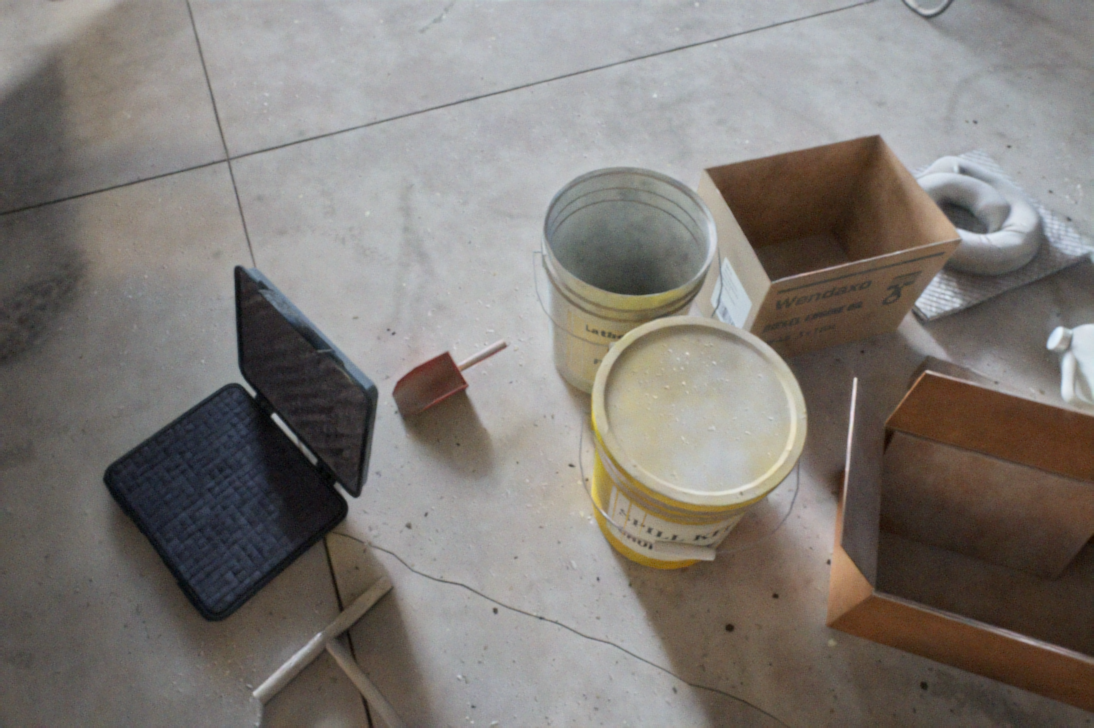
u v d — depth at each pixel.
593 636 1.235
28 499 1.343
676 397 1.073
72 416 1.437
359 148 1.874
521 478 1.389
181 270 1.643
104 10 2.169
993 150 1.931
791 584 1.291
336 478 1.339
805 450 1.436
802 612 1.265
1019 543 1.276
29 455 1.390
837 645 1.237
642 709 1.176
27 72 2.003
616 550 1.318
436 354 1.537
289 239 1.700
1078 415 1.090
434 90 2.008
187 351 1.526
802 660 1.222
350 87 2.006
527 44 2.132
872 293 1.426
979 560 1.320
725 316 1.495
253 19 2.166
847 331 1.533
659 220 1.409
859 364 1.550
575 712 1.171
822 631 1.249
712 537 1.162
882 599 1.085
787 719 1.173
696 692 1.191
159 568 1.280
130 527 1.318
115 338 1.539
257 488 1.335
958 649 1.152
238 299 1.327
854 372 1.538
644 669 1.209
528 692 1.185
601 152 1.888
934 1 2.308
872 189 1.565
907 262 1.364
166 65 2.038
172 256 1.664
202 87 1.991
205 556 1.265
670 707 1.178
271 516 1.306
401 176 1.822
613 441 1.026
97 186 1.778
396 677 1.193
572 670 1.205
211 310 1.585
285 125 1.915
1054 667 1.092
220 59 2.059
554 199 1.301
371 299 1.611
